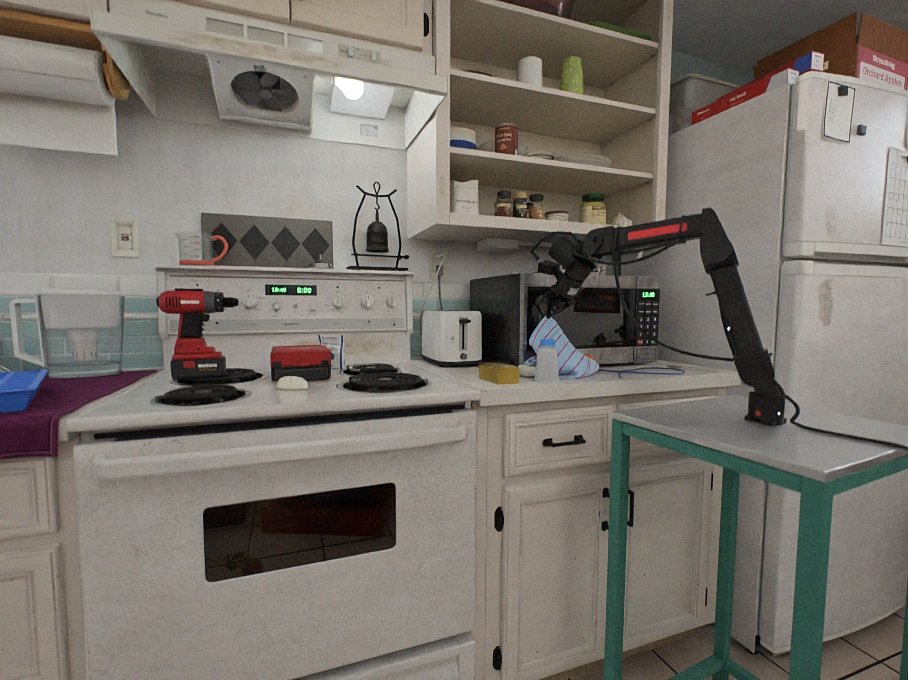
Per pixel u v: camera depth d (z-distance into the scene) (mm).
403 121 1535
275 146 1408
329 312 1428
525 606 1133
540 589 1146
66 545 797
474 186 1403
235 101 1255
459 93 1387
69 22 974
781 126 1250
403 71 1085
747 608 1375
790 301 1240
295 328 1390
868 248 1280
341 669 956
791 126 1234
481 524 1086
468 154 1307
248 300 1316
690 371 1310
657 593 1289
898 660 1373
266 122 1331
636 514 1239
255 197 1398
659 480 1250
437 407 1015
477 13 1338
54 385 1027
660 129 1515
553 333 1218
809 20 1714
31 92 1004
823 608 661
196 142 1333
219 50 948
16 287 1203
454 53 1551
